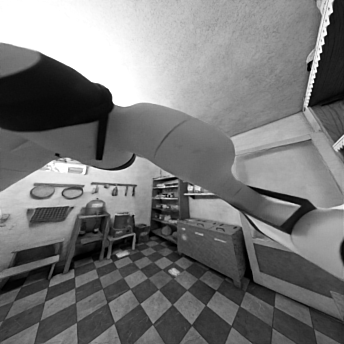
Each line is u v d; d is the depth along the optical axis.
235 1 0.553
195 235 1.479
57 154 0.151
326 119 0.417
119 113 0.128
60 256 1.485
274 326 0.734
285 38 0.686
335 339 0.667
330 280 0.828
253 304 0.881
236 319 0.776
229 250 1.153
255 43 0.708
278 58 0.787
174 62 0.808
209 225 1.529
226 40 0.694
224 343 0.652
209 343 0.652
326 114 0.420
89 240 1.404
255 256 1.133
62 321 0.769
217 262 1.209
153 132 0.121
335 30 0.244
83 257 1.555
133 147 0.151
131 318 0.786
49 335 0.693
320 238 0.108
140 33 0.662
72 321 0.769
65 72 0.086
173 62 0.808
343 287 0.788
